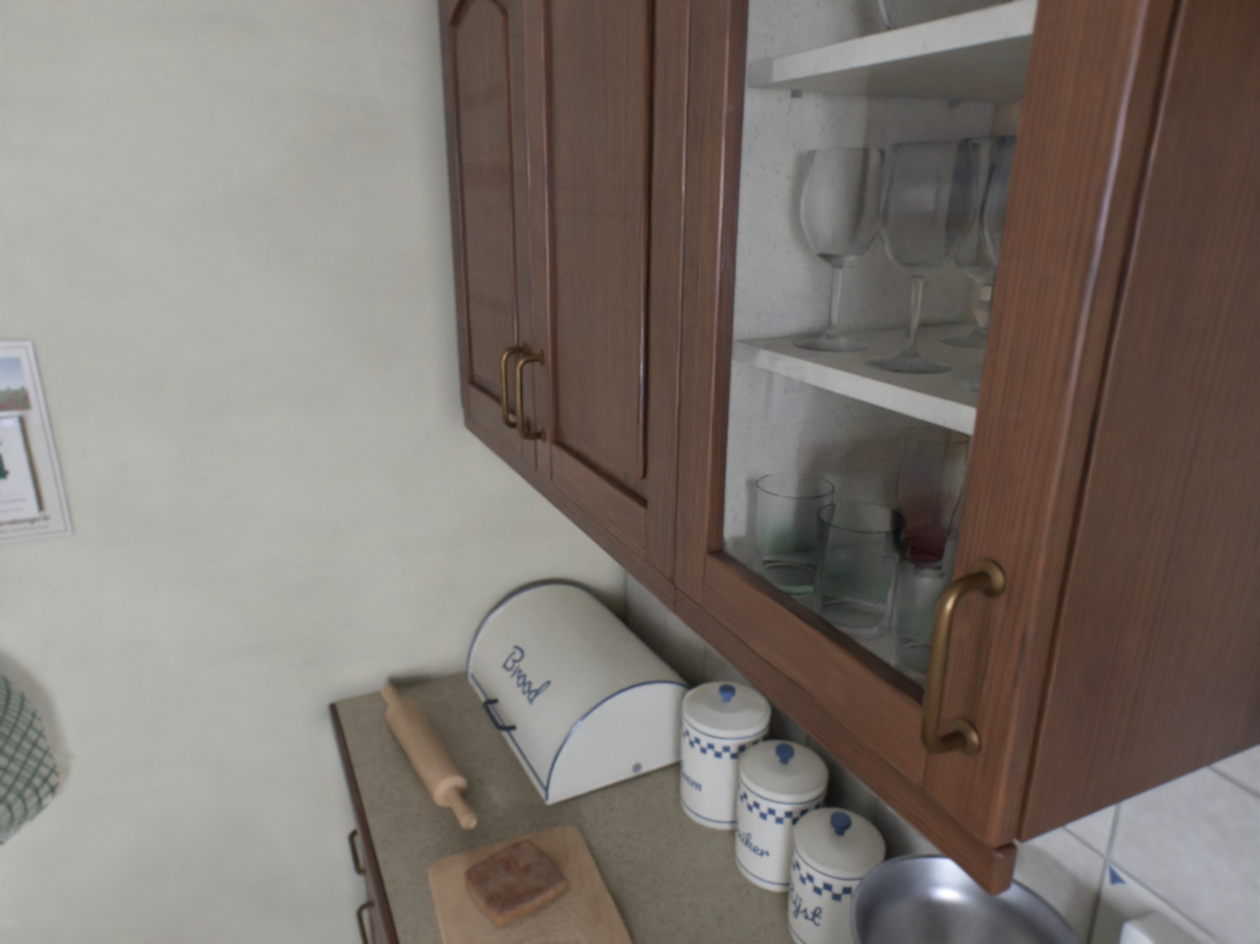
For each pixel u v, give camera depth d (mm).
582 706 1335
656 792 1367
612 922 1103
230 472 1407
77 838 1473
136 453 1340
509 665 1519
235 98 1262
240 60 1251
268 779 1592
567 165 958
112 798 1479
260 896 1655
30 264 1214
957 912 869
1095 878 847
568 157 952
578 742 1319
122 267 1261
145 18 1191
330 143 1332
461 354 1477
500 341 1272
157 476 1362
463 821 1255
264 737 1565
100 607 1382
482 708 1584
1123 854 815
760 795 1139
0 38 1133
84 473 1317
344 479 1491
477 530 1629
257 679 1528
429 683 1663
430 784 1323
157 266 1280
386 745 1477
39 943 1498
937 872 879
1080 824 854
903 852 1104
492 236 1240
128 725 1454
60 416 1282
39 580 1333
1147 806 786
